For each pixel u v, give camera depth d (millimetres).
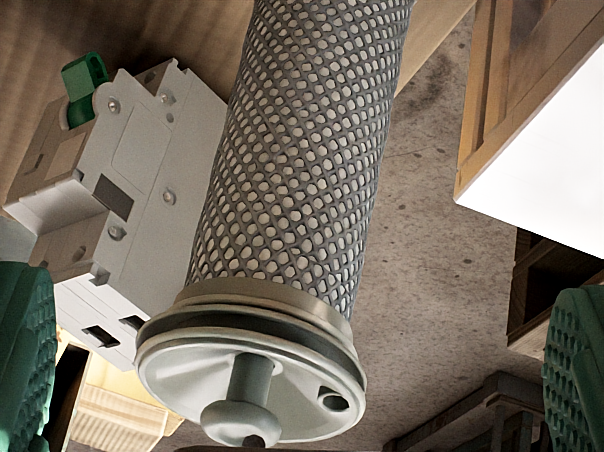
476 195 477
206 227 252
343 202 254
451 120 1720
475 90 503
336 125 260
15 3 367
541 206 475
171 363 241
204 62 377
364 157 263
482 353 2312
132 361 366
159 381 247
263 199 247
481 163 464
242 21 357
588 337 186
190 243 361
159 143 360
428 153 1798
